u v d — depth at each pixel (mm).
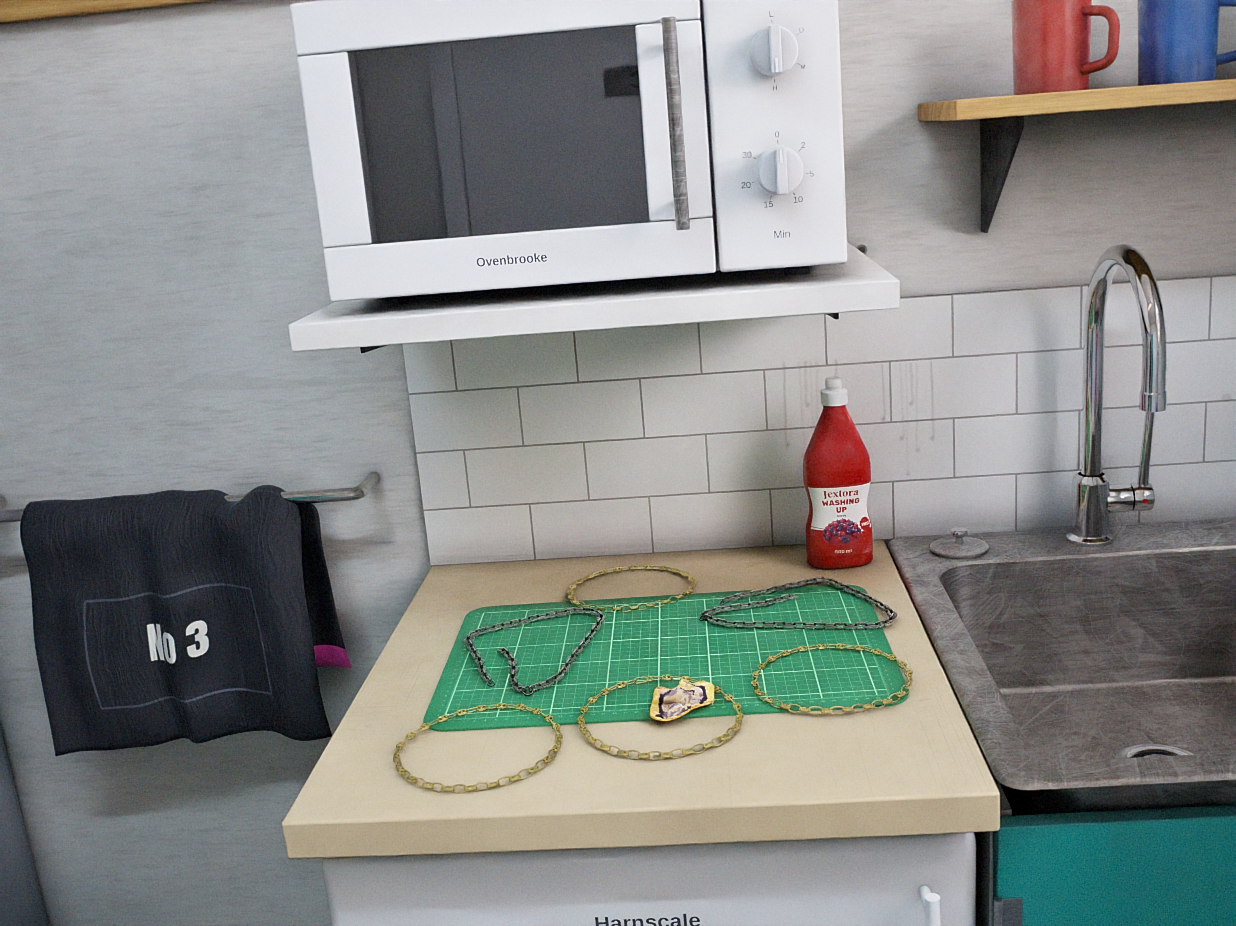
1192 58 1222
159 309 1503
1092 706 1395
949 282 1441
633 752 1054
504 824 975
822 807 955
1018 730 1030
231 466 1553
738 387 1481
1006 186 1408
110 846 1715
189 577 1492
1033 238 1422
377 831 983
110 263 1491
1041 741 1328
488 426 1512
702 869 1008
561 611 1358
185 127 1442
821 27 1008
